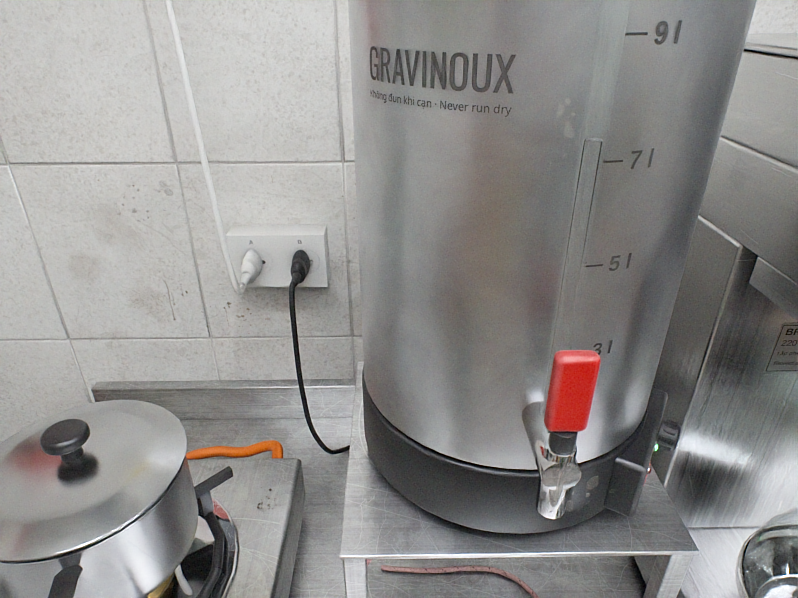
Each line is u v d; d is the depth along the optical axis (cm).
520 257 28.9
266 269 69.3
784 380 47.8
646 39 24.0
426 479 39.0
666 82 25.2
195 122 55.5
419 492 40.1
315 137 65.3
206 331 78.1
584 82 24.6
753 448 51.6
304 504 66.2
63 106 63.2
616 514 42.2
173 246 71.8
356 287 75.0
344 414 82.9
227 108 63.6
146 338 78.8
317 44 60.5
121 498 41.1
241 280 63.5
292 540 58.4
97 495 41.0
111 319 76.9
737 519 56.4
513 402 33.4
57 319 76.8
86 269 73.2
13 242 71.2
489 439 35.2
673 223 30.0
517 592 58.7
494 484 36.7
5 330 77.6
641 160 26.8
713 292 45.2
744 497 54.8
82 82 62.0
